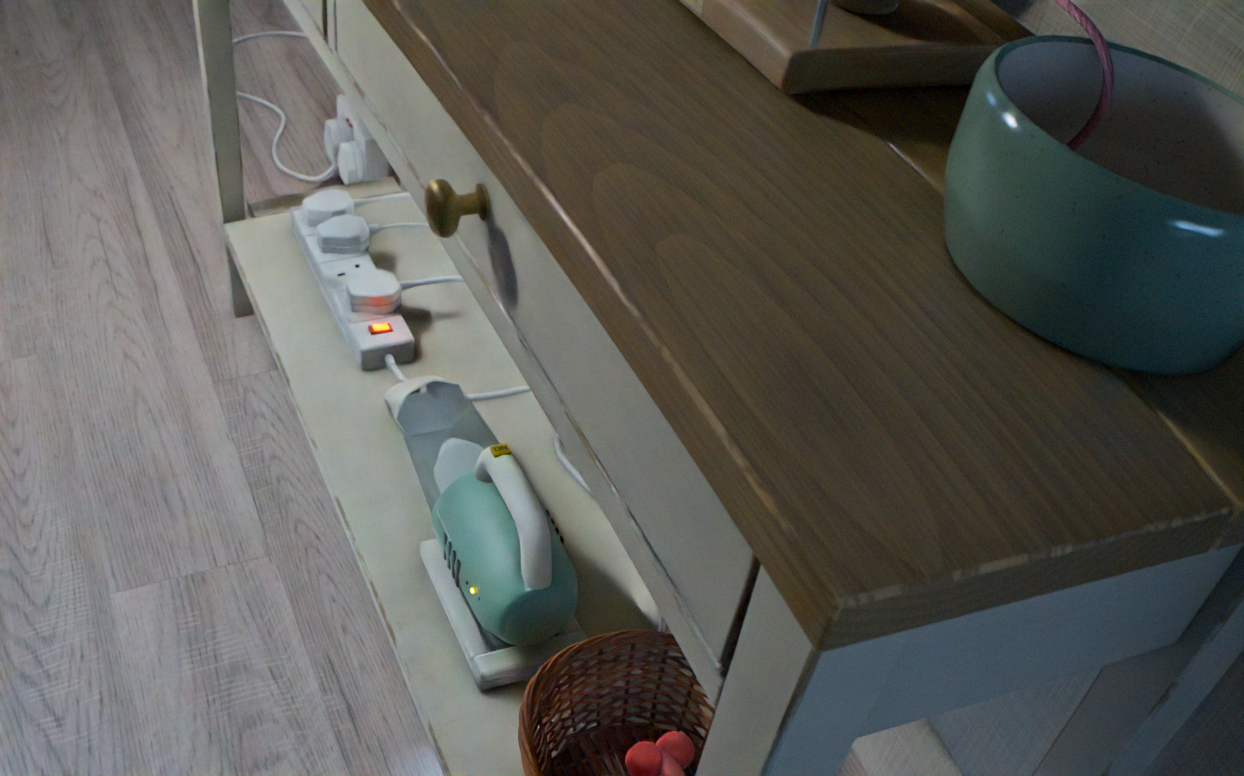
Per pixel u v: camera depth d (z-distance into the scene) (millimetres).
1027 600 465
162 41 2192
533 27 559
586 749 1078
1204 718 666
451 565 1120
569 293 549
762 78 533
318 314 1428
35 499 1494
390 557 1212
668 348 416
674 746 1039
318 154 1931
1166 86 426
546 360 600
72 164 1936
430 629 1162
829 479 381
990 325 429
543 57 540
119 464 1525
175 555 1438
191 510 1478
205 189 1877
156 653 1359
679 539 510
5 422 1575
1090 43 423
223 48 1350
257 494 1491
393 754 1283
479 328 1410
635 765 1036
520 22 562
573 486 1265
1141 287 379
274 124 1991
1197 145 433
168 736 1299
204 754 1286
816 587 361
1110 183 362
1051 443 393
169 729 1303
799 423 395
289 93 2054
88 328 1680
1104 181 363
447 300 1441
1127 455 391
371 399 1341
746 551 456
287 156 1929
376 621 1380
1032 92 445
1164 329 389
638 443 524
